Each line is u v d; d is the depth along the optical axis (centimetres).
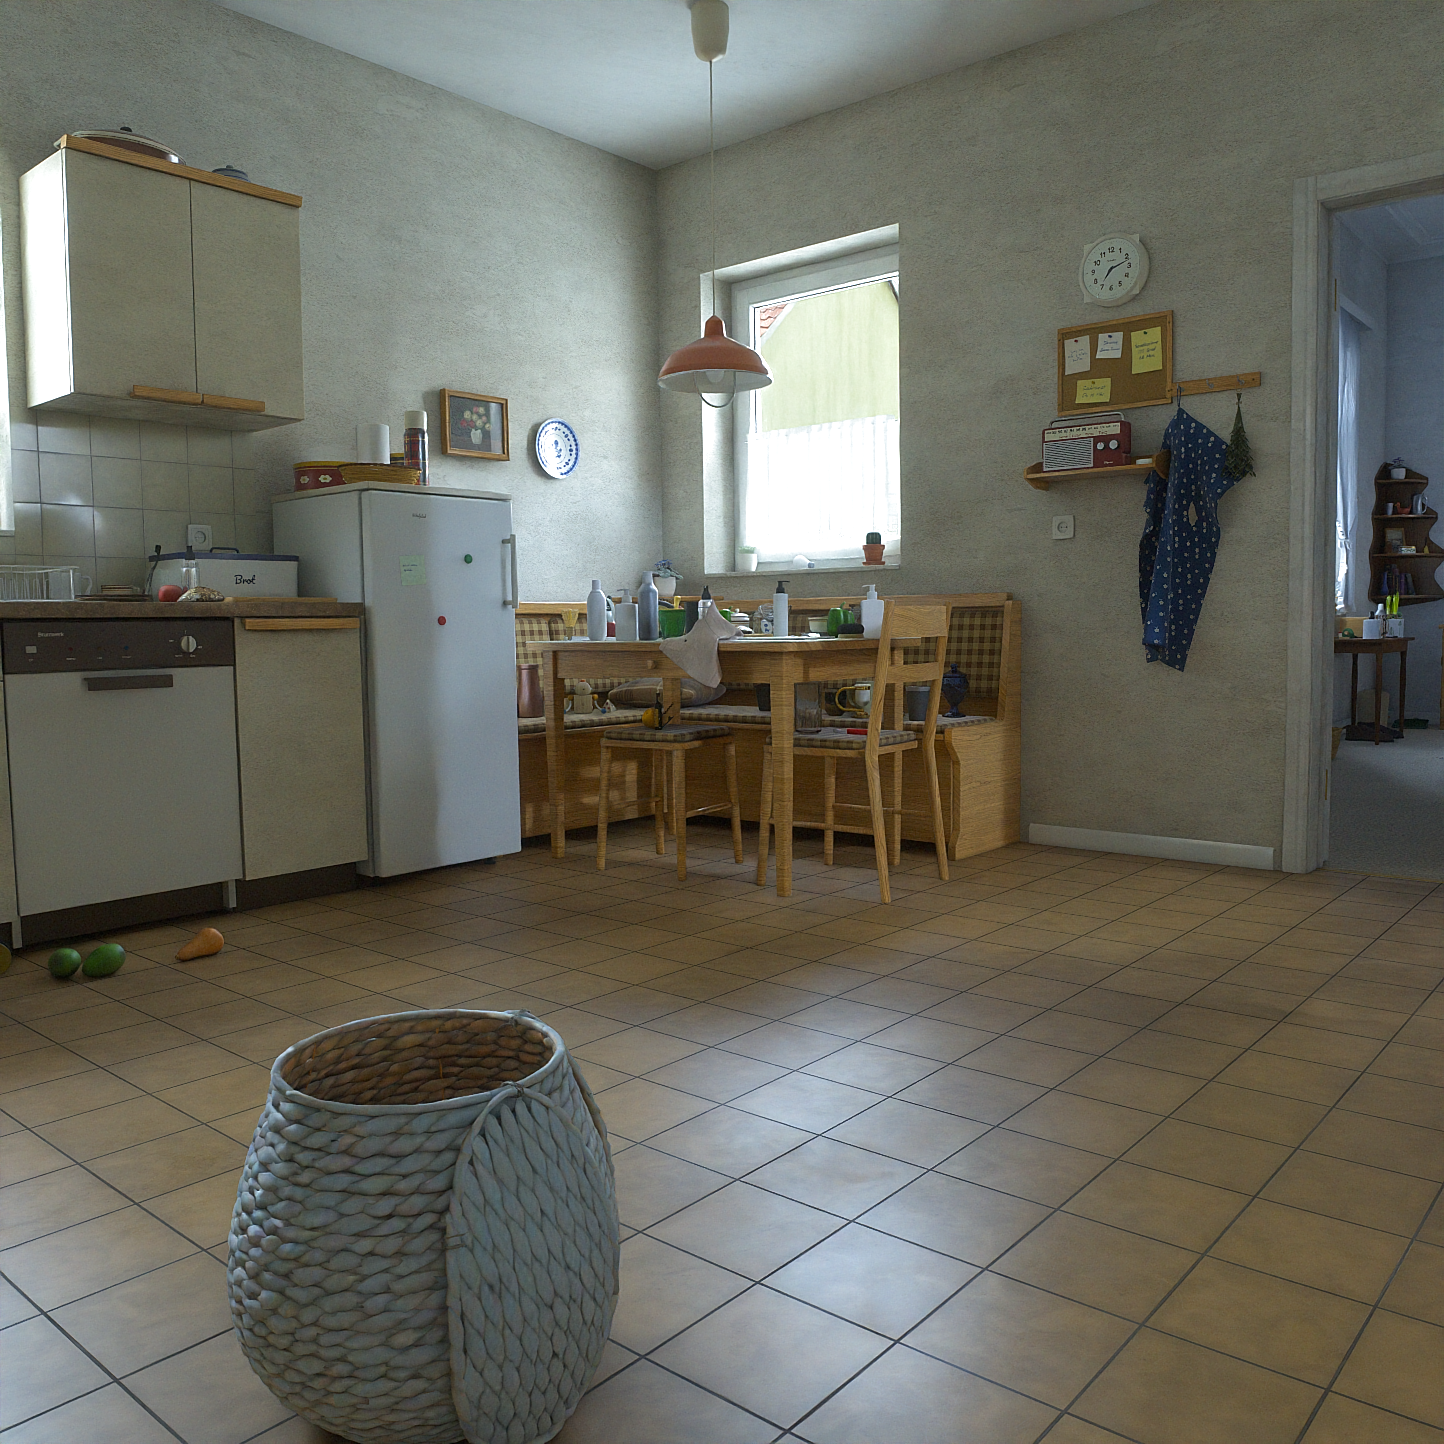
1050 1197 169.4
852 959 292.4
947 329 450.3
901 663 400.9
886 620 344.3
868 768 351.2
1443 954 286.6
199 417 369.9
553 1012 255.1
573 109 471.7
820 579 495.5
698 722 477.7
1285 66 368.2
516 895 367.4
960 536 453.0
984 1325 138.4
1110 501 414.8
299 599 358.4
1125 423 398.0
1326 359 375.0
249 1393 127.1
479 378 469.8
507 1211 111.4
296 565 381.5
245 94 393.0
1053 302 422.8
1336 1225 159.3
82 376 328.1
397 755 374.9
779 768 357.3
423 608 379.9
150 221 339.8
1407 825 465.1
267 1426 121.7
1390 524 904.4
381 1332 108.5
